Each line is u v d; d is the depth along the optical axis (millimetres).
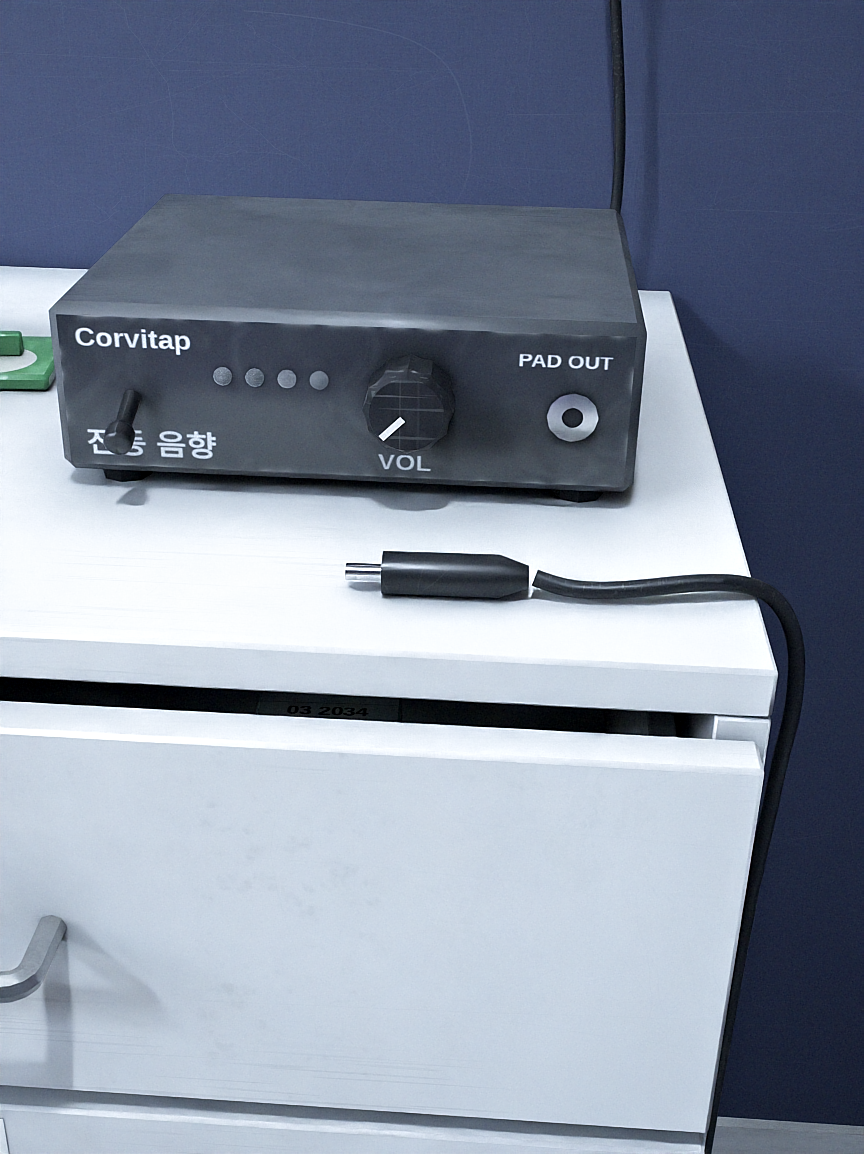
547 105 775
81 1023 510
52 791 463
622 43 737
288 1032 506
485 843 461
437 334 517
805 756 959
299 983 494
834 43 751
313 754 449
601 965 481
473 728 459
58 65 783
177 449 546
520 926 476
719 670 449
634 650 457
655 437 617
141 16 768
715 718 457
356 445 540
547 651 455
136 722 458
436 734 455
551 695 456
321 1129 528
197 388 534
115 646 459
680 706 455
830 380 836
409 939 482
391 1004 496
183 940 489
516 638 462
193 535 524
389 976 490
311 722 460
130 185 811
